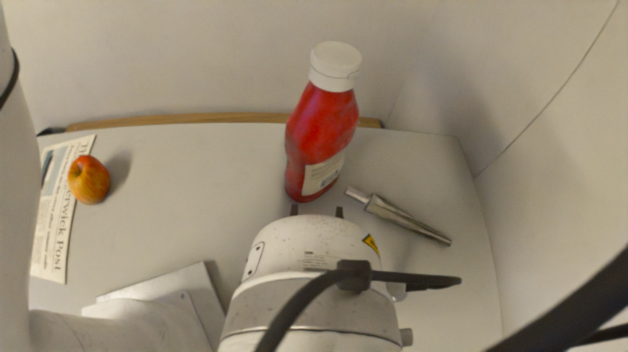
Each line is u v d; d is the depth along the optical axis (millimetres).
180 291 238
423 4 489
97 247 257
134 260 262
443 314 271
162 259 271
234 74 687
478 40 369
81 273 231
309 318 69
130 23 459
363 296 80
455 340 252
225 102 786
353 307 75
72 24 373
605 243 132
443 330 260
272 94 771
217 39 572
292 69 688
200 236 294
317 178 281
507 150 331
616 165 124
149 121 744
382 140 403
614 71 104
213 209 314
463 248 321
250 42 595
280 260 107
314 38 597
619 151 118
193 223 301
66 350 54
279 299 76
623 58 84
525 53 259
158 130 368
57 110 644
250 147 369
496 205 356
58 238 240
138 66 595
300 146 224
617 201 121
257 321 70
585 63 149
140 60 578
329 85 179
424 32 564
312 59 172
